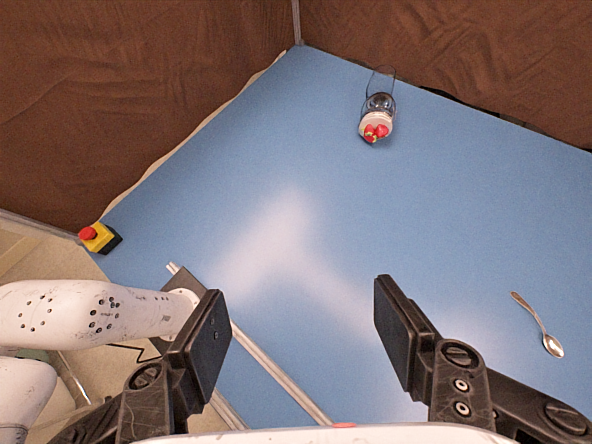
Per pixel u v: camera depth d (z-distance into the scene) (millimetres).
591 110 587
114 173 711
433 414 53
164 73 670
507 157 668
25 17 432
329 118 801
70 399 1079
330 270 599
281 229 659
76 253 1547
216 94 840
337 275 592
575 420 52
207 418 1111
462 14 610
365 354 519
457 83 745
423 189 658
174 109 746
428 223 619
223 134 827
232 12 729
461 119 738
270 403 503
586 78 562
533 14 532
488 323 516
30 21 439
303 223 659
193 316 93
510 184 635
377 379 498
